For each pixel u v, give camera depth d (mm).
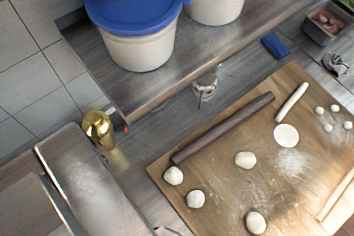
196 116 1106
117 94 571
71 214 512
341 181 960
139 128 1080
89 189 551
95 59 606
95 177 561
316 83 1144
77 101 887
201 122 1095
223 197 950
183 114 1108
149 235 520
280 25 1307
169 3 494
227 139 1037
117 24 462
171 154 1009
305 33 1290
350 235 1774
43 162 574
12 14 544
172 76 592
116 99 567
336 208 941
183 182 969
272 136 1044
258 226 879
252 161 973
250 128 1056
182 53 616
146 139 1062
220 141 1033
